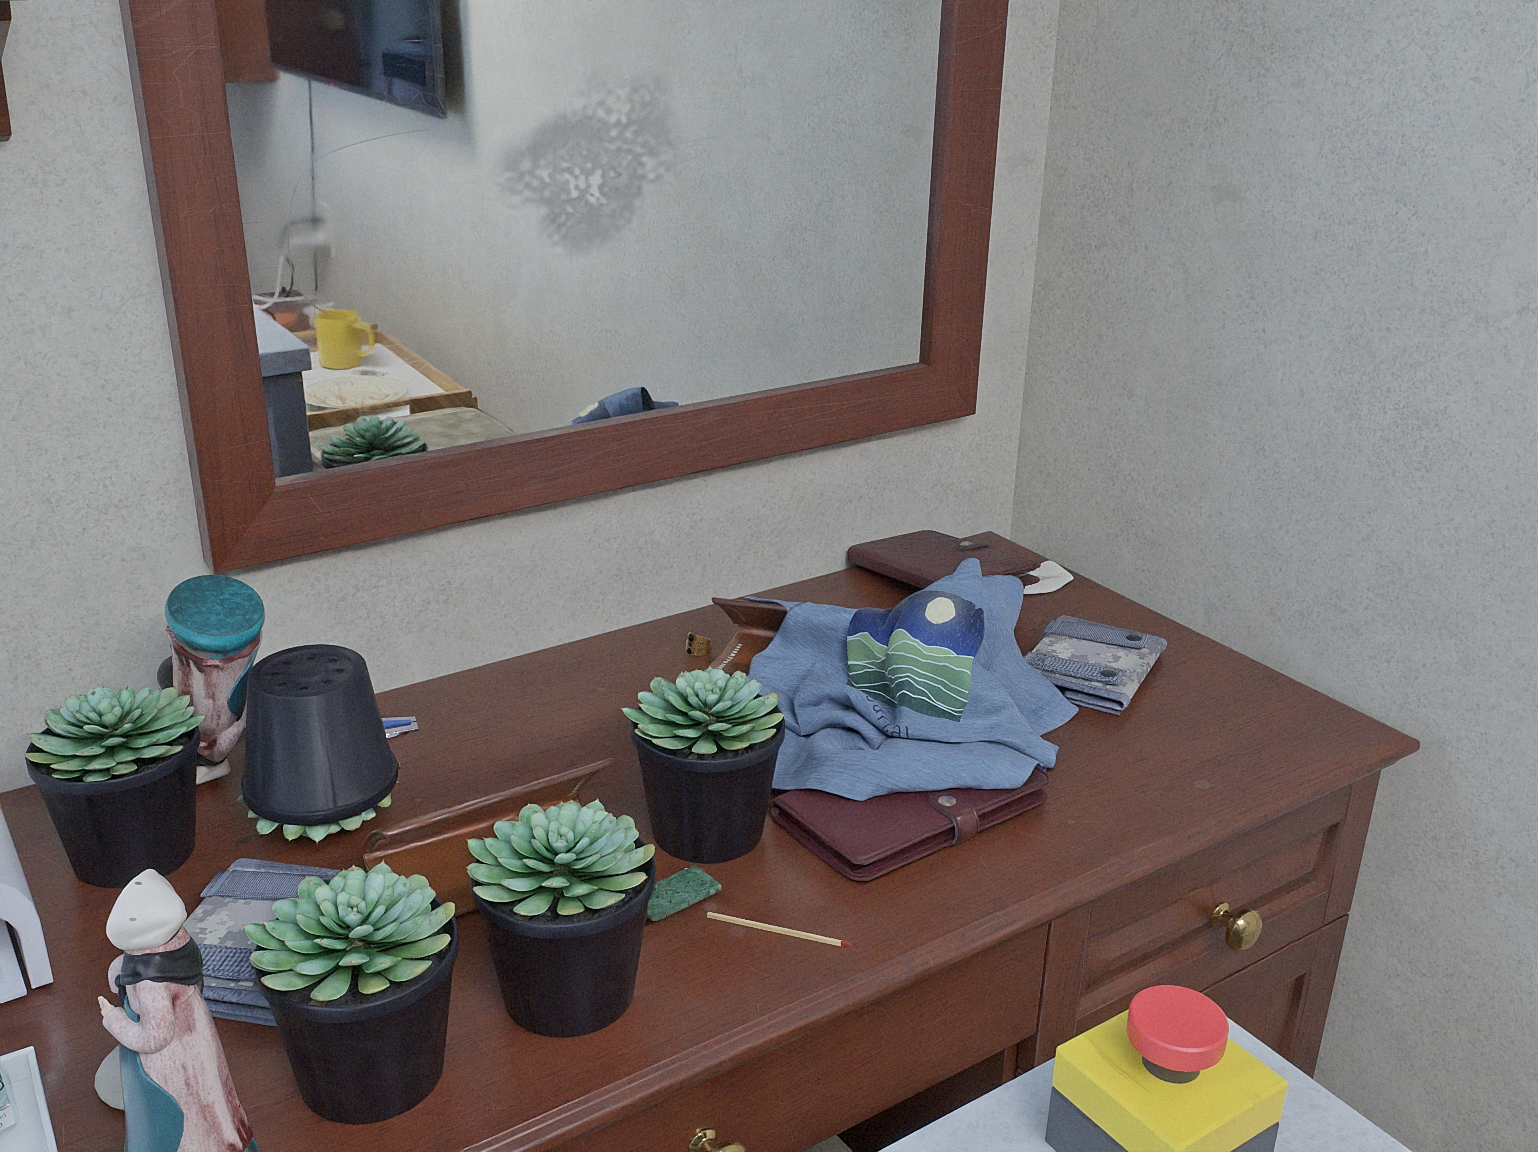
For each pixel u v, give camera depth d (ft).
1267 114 3.962
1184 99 4.180
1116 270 4.531
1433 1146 4.238
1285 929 3.916
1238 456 4.292
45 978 2.841
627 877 2.701
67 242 3.184
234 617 3.165
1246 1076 1.986
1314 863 3.898
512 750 3.693
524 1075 2.664
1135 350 4.536
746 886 3.194
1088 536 4.884
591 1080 2.656
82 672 3.533
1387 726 3.884
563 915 2.695
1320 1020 4.229
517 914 2.676
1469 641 3.796
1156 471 4.571
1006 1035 3.343
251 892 3.030
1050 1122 2.080
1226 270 4.185
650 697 3.282
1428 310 3.694
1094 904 3.357
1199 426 4.389
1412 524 3.862
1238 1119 1.933
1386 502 3.913
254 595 3.233
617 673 4.076
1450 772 3.926
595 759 3.661
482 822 3.360
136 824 3.076
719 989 2.887
